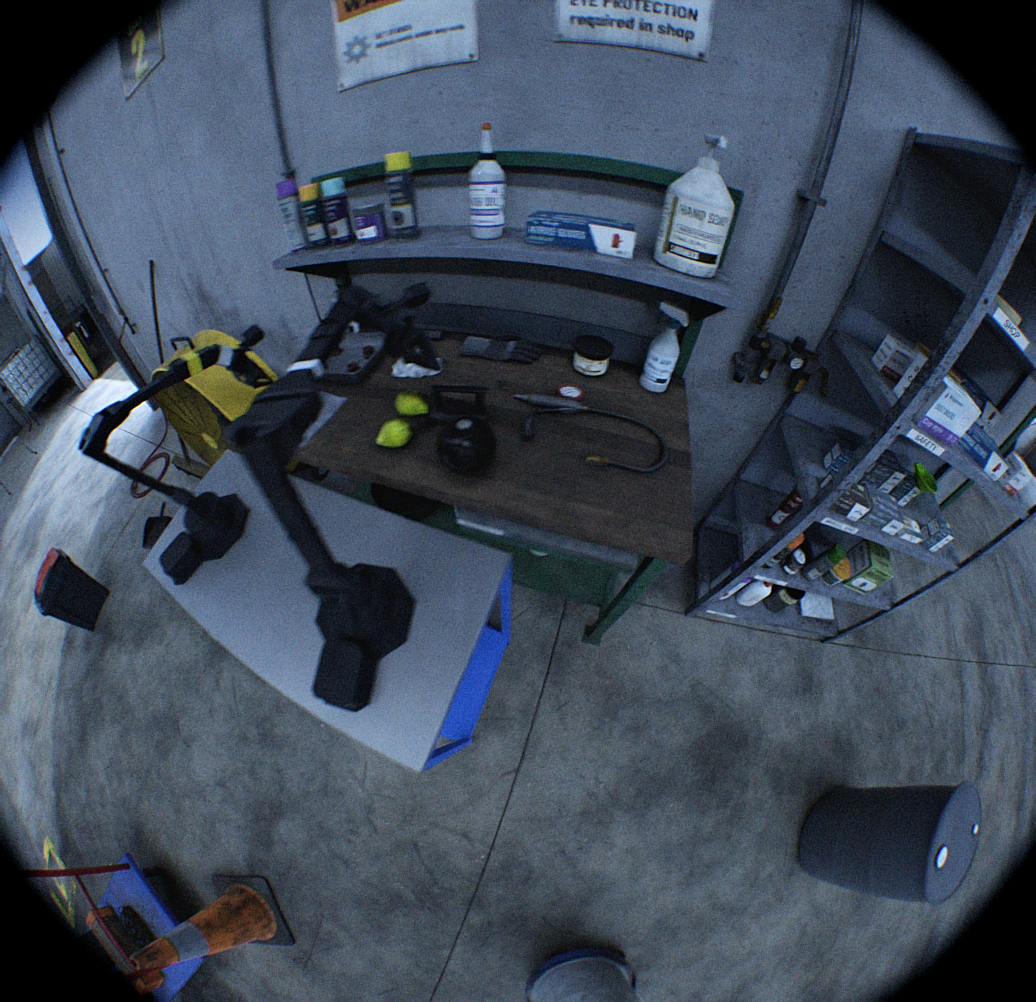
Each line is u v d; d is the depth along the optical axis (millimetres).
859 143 282
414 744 509
